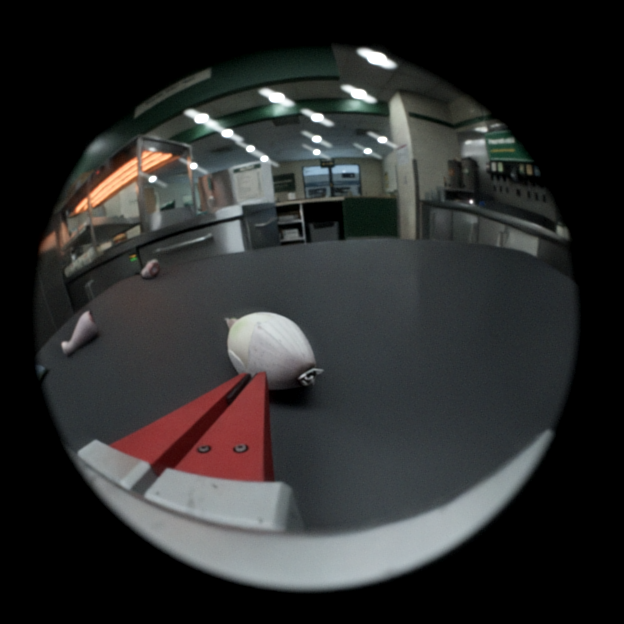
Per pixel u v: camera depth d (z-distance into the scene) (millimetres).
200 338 253
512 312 221
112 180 877
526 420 89
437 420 125
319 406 156
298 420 146
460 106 1250
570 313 172
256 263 526
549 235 560
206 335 258
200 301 358
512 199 1010
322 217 3257
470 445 98
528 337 168
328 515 82
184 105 949
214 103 1740
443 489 79
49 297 747
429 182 2270
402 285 329
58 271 838
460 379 152
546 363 124
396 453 112
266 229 1189
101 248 999
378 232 3319
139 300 424
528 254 552
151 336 269
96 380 181
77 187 677
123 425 131
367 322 248
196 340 250
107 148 980
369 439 125
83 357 227
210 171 6413
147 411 151
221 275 478
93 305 493
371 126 3453
